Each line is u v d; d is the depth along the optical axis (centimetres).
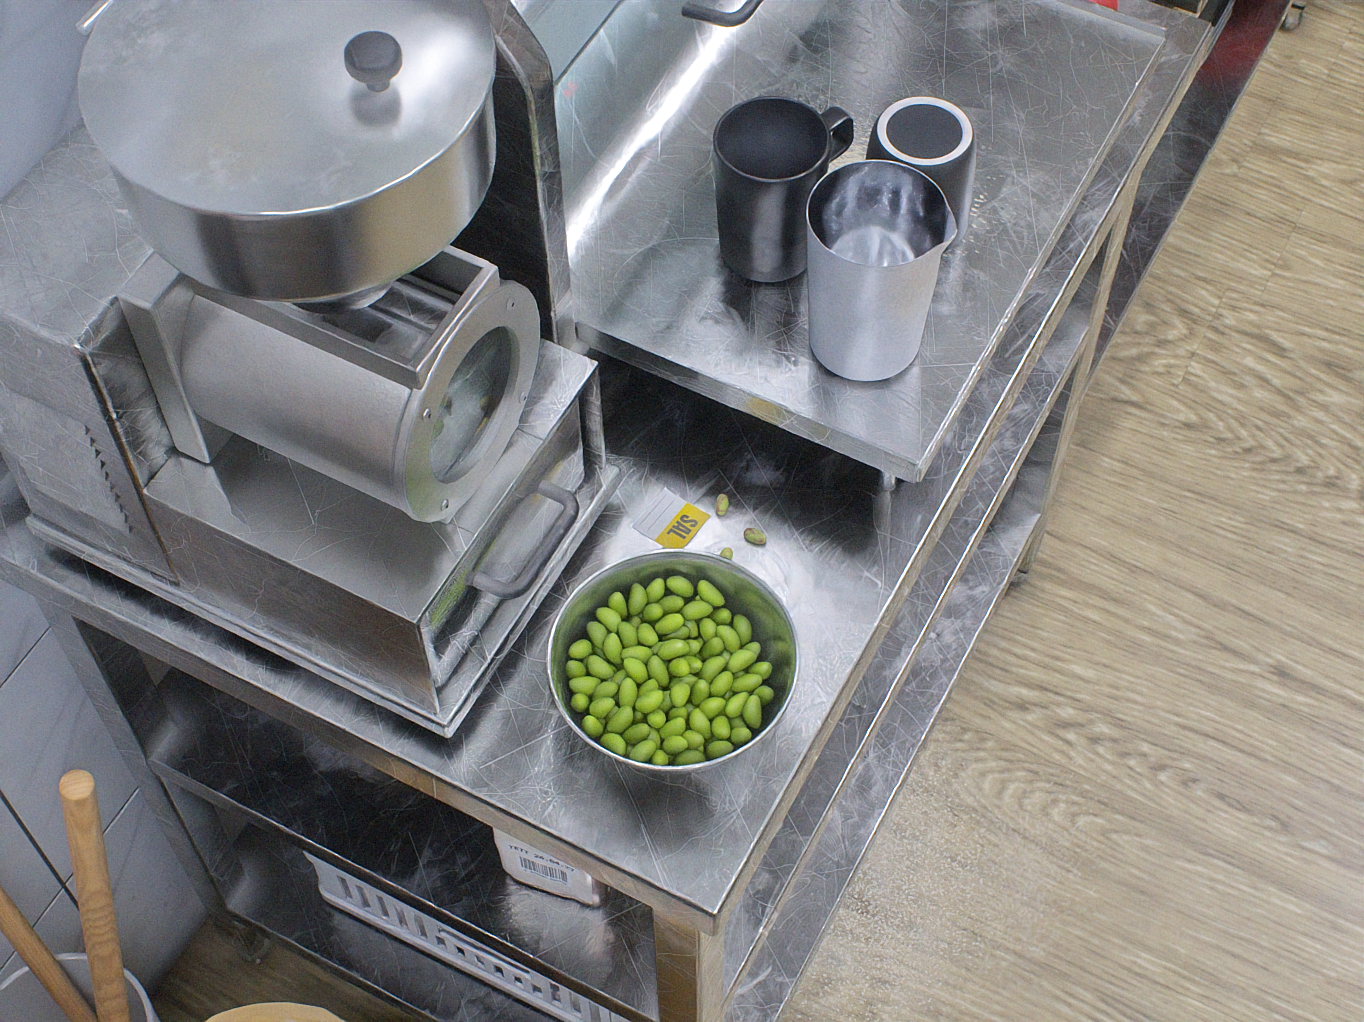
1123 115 149.1
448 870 162.0
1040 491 217.1
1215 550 237.7
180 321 113.2
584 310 138.8
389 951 192.9
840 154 138.9
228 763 167.5
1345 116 276.8
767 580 136.0
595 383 128.7
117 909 192.8
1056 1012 206.7
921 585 176.7
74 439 119.8
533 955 158.0
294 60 97.2
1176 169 244.5
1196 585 235.1
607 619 129.2
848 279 125.8
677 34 150.2
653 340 137.6
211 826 184.1
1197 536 238.8
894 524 138.4
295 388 111.9
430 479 114.6
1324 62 282.6
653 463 141.4
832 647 133.1
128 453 119.1
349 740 130.7
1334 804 219.5
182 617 134.6
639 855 124.9
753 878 161.5
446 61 97.9
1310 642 230.7
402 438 109.9
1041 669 229.0
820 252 125.8
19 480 130.8
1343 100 278.5
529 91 116.3
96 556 133.4
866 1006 207.2
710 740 126.6
